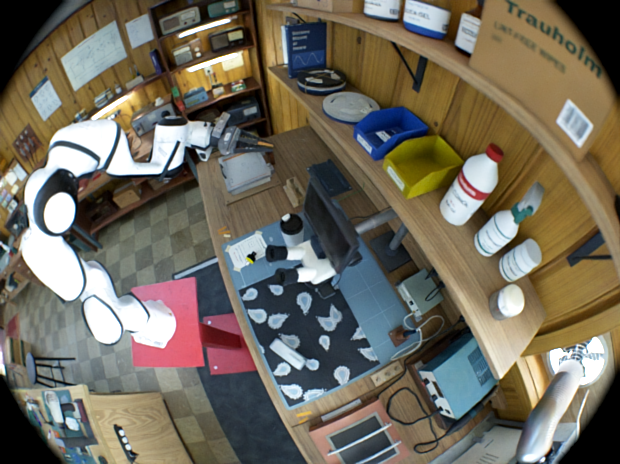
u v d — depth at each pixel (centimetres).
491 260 41.0
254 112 205.6
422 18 25.6
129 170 42.1
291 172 110.1
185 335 70.9
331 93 72.8
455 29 29.4
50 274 24.1
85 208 184.3
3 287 115.7
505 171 37.7
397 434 49.7
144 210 215.6
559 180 24.6
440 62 24.0
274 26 108.9
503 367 29.4
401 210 47.7
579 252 22.4
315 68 76.1
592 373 15.4
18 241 113.9
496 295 34.6
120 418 68.1
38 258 21.0
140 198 196.2
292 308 78.5
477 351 54.2
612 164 10.7
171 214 211.0
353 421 53.5
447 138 50.5
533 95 14.7
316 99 70.8
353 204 100.1
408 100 56.5
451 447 47.1
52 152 20.9
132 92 144.3
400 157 52.6
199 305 166.4
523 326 32.7
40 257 21.4
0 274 88.2
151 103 150.3
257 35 144.6
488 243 38.5
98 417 53.1
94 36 75.9
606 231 9.2
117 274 178.2
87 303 37.5
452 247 43.0
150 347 67.4
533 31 8.8
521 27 10.0
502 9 10.3
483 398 45.8
